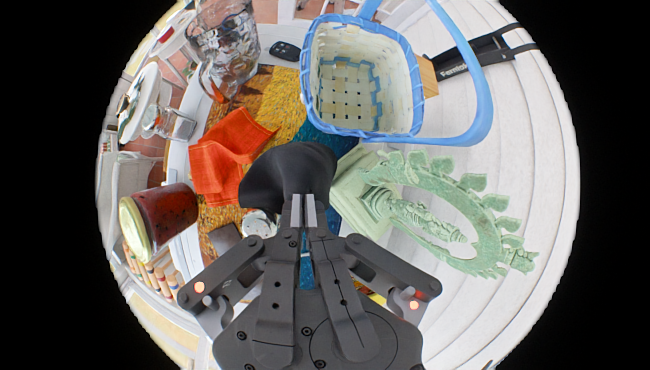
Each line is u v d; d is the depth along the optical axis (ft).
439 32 1.015
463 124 1.017
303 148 0.489
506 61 0.336
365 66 0.752
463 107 0.996
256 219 0.414
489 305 0.398
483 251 0.237
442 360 0.372
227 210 0.695
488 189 0.760
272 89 0.681
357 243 0.239
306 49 0.379
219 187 0.592
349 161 0.819
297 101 0.736
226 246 0.682
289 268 0.168
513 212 0.510
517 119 0.454
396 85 0.627
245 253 0.186
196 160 0.534
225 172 0.615
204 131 0.590
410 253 1.424
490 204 0.173
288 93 0.711
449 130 1.169
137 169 1.090
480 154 0.843
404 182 0.399
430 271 1.106
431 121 1.414
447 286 0.862
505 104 0.532
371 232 0.783
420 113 0.537
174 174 0.541
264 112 0.692
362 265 0.268
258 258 0.202
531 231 0.315
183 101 0.489
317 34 0.443
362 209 0.736
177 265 0.608
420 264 1.235
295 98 0.729
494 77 0.550
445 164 0.231
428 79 0.668
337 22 0.402
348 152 0.853
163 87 1.362
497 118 0.655
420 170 0.308
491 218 0.182
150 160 1.528
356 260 0.247
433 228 0.388
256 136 0.683
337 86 0.779
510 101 0.475
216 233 0.660
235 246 0.191
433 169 0.268
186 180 0.586
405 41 0.449
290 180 0.400
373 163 0.724
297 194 0.357
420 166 0.307
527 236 0.339
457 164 1.082
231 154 0.556
